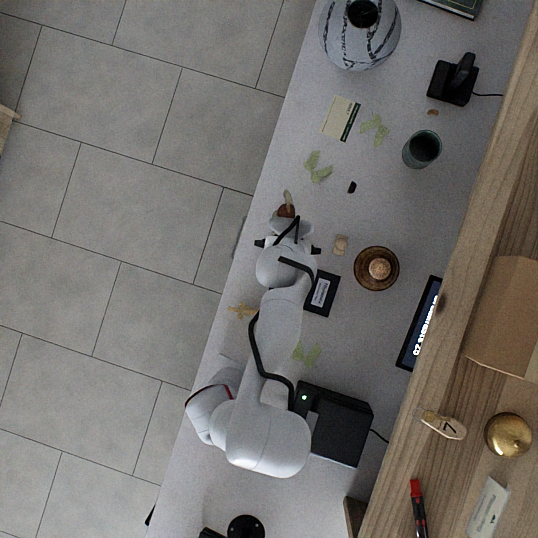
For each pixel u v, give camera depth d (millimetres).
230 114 2258
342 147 1485
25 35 2312
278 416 789
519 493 1115
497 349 991
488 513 1080
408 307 1474
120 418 2287
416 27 1473
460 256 1123
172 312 2273
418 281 1473
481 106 1462
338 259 1486
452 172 1467
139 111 2281
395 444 1131
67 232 2300
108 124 2289
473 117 1464
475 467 1121
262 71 2250
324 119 1487
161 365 2276
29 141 2311
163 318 2275
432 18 1470
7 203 2317
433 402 1126
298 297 945
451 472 1124
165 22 2275
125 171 2285
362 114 1482
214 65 2262
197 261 2267
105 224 2290
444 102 1468
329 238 1487
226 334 1504
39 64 2308
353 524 1317
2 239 2318
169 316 2274
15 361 2315
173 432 2273
